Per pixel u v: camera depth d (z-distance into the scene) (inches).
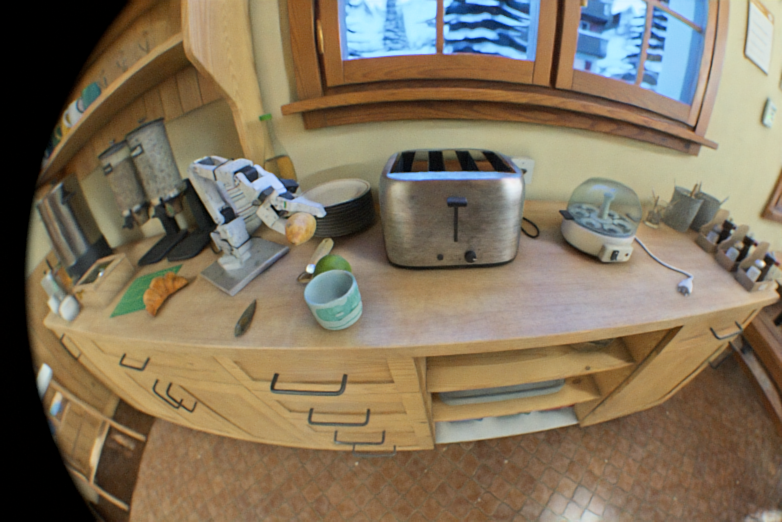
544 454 38.64
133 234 25.24
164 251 21.56
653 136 25.77
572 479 34.98
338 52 17.91
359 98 19.83
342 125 23.84
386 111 22.74
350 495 32.40
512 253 20.44
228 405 23.43
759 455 29.17
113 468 18.48
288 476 32.95
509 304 17.63
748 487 25.03
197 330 14.28
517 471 36.63
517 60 20.16
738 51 16.08
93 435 18.45
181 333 13.84
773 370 31.13
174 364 17.18
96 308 13.79
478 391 32.29
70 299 10.93
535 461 37.80
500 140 26.90
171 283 16.41
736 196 33.14
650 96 22.12
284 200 14.73
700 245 25.96
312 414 22.30
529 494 33.69
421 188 15.83
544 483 34.92
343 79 19.75
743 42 14.75
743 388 43.03
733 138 25.70
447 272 20.18
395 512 31.20
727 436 35.19
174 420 30.25
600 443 39.35
